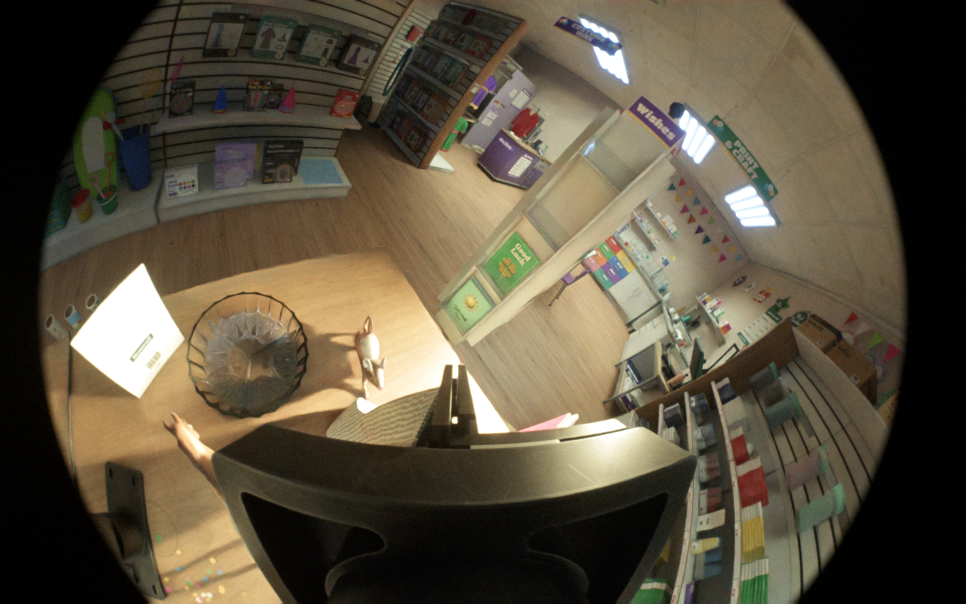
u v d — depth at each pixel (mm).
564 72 3901
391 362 439
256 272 355
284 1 473
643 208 3978
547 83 4231
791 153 631
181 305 232
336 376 364
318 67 1080
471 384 515
